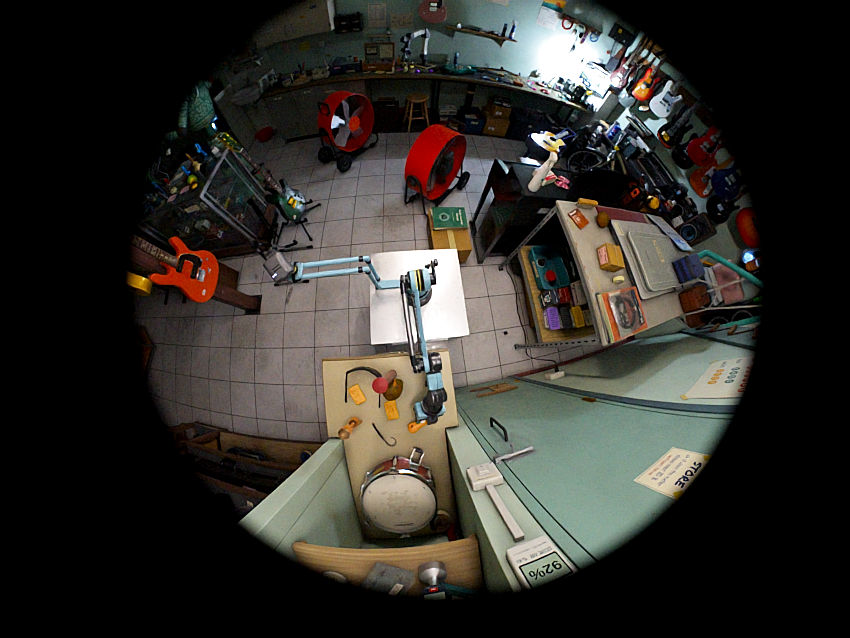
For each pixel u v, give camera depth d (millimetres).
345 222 1820
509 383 1306
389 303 995
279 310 1462
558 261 1395
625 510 154
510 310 1739
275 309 1458
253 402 1170
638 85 1344
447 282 1073
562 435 477
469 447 531
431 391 523
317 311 1514
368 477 552
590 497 217
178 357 1093
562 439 455
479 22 1418
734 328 549
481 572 208
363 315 1561
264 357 1313
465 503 376
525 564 120
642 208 1171
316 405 1271
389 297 1005
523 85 1958
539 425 585
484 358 1572
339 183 1975
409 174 1517
